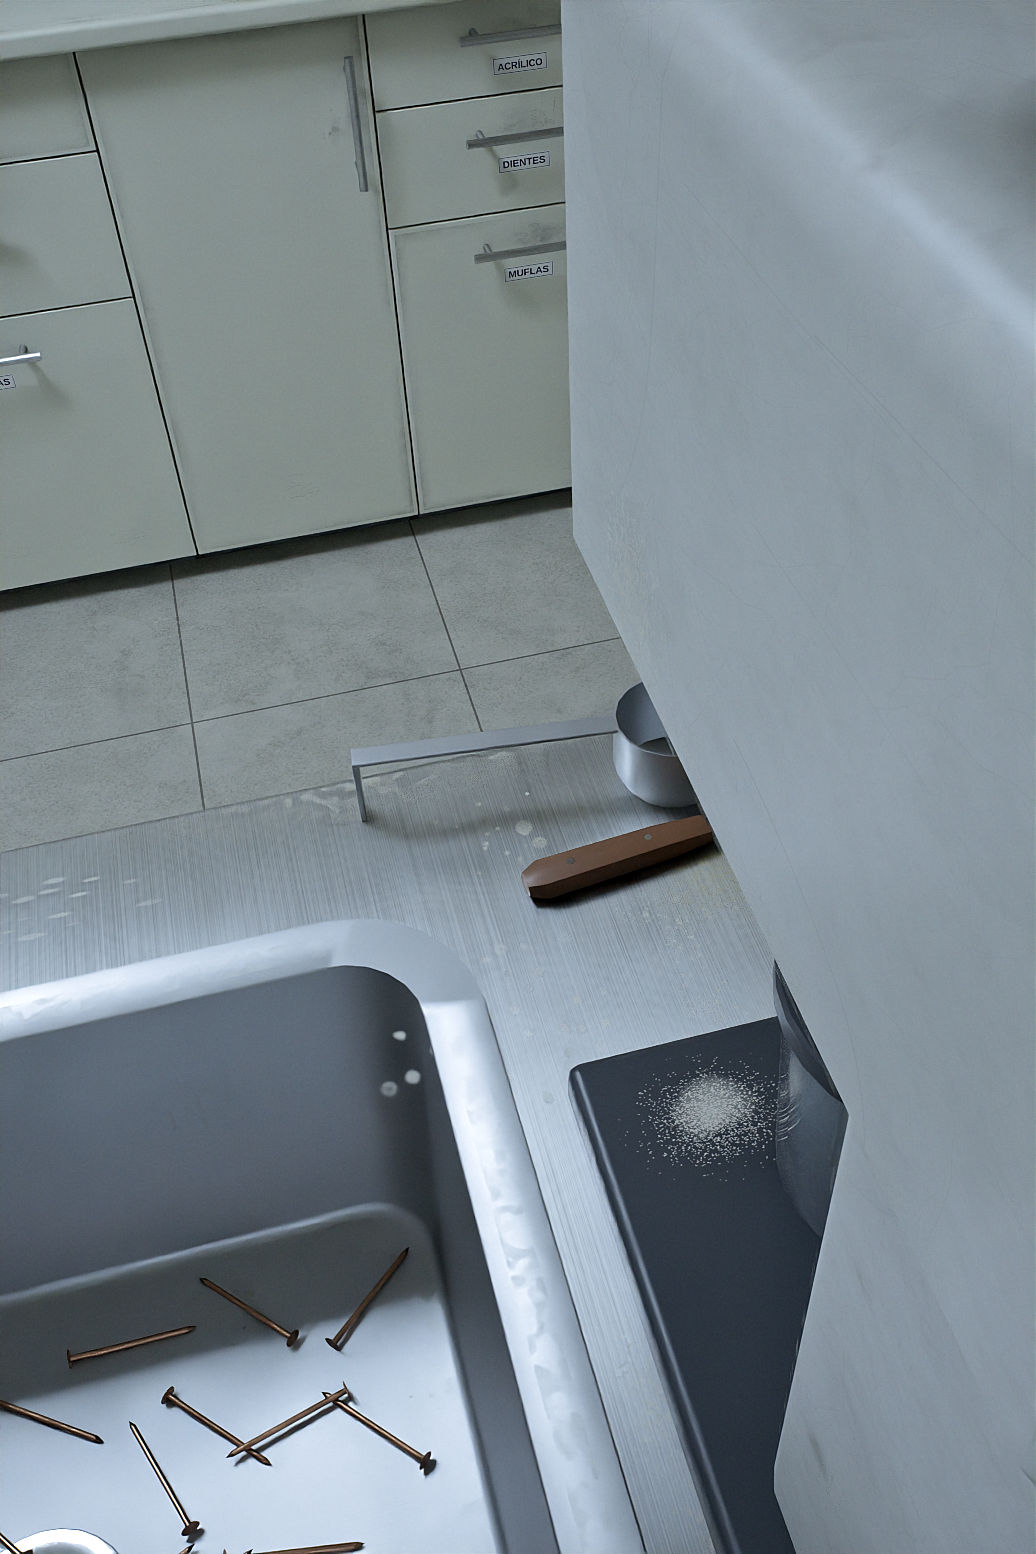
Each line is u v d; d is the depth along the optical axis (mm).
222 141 1905
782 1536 465
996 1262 200
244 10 1774
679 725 306
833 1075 253
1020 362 153
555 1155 598
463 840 722
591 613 2264
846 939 233
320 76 1880
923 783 191
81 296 1998
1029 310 155
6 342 2015
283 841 727
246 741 2093
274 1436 713
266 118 1899
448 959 668
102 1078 678
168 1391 723
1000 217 166
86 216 1927
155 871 716
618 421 303
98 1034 658
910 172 178
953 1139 206
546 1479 507
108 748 2094
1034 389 151
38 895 709
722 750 279
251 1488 696
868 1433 349
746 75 209
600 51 263
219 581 2361
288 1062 703
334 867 713
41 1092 673
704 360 242
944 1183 213
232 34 1821
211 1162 738
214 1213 766
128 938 687
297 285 2064
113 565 2301
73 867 721
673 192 240
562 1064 628
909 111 185
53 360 2049
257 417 2188
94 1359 744
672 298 252
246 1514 688
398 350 2171
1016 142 177
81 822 1993
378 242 2050
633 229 265
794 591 223
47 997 663
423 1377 730
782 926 264
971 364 160
